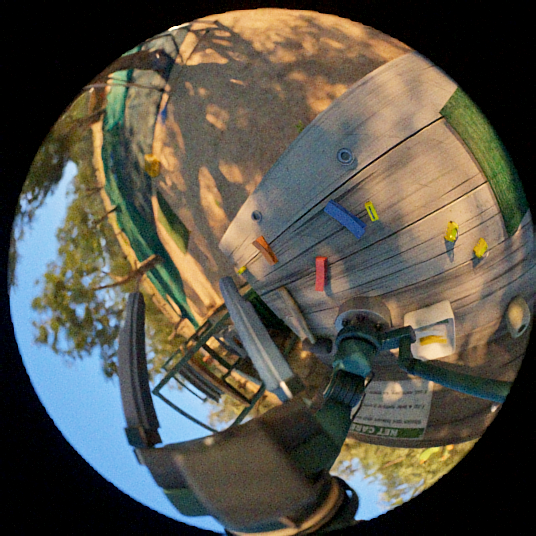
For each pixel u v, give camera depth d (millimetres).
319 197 261
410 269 229
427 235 178
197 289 3923
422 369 135
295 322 554
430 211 154
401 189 169
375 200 207
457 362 182
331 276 352
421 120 76
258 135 921
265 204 334
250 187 1276
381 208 208
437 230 160
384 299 299
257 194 328
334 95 488
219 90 702
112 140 2427
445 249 163
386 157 154
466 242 125
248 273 531
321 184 244
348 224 244
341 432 144
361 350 249
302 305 474
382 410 278
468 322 162
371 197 208
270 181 292
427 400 187
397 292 270
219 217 1741
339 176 218
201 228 2096
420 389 235
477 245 104
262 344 87
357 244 272
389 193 186
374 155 164
